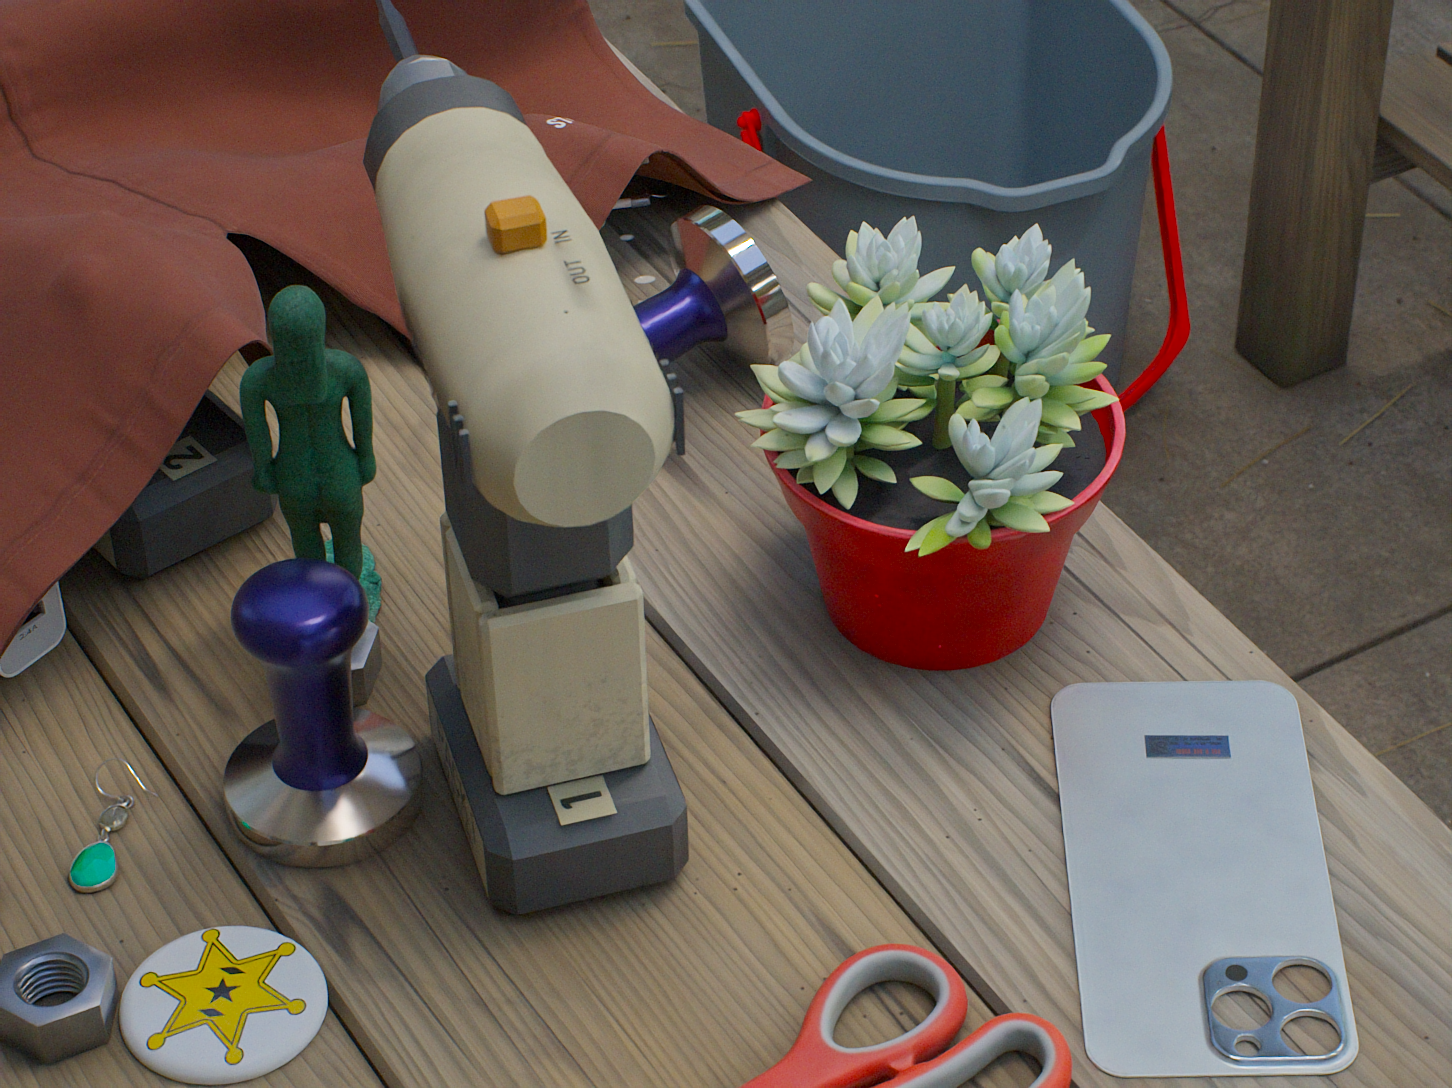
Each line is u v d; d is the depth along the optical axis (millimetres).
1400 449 2525
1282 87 2428
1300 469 2507
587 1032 928
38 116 1153
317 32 1192
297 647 929
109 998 924
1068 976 945
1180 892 967
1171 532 2452
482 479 833
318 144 1205
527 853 938
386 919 959
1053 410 988
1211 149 2818
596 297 844
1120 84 2511
